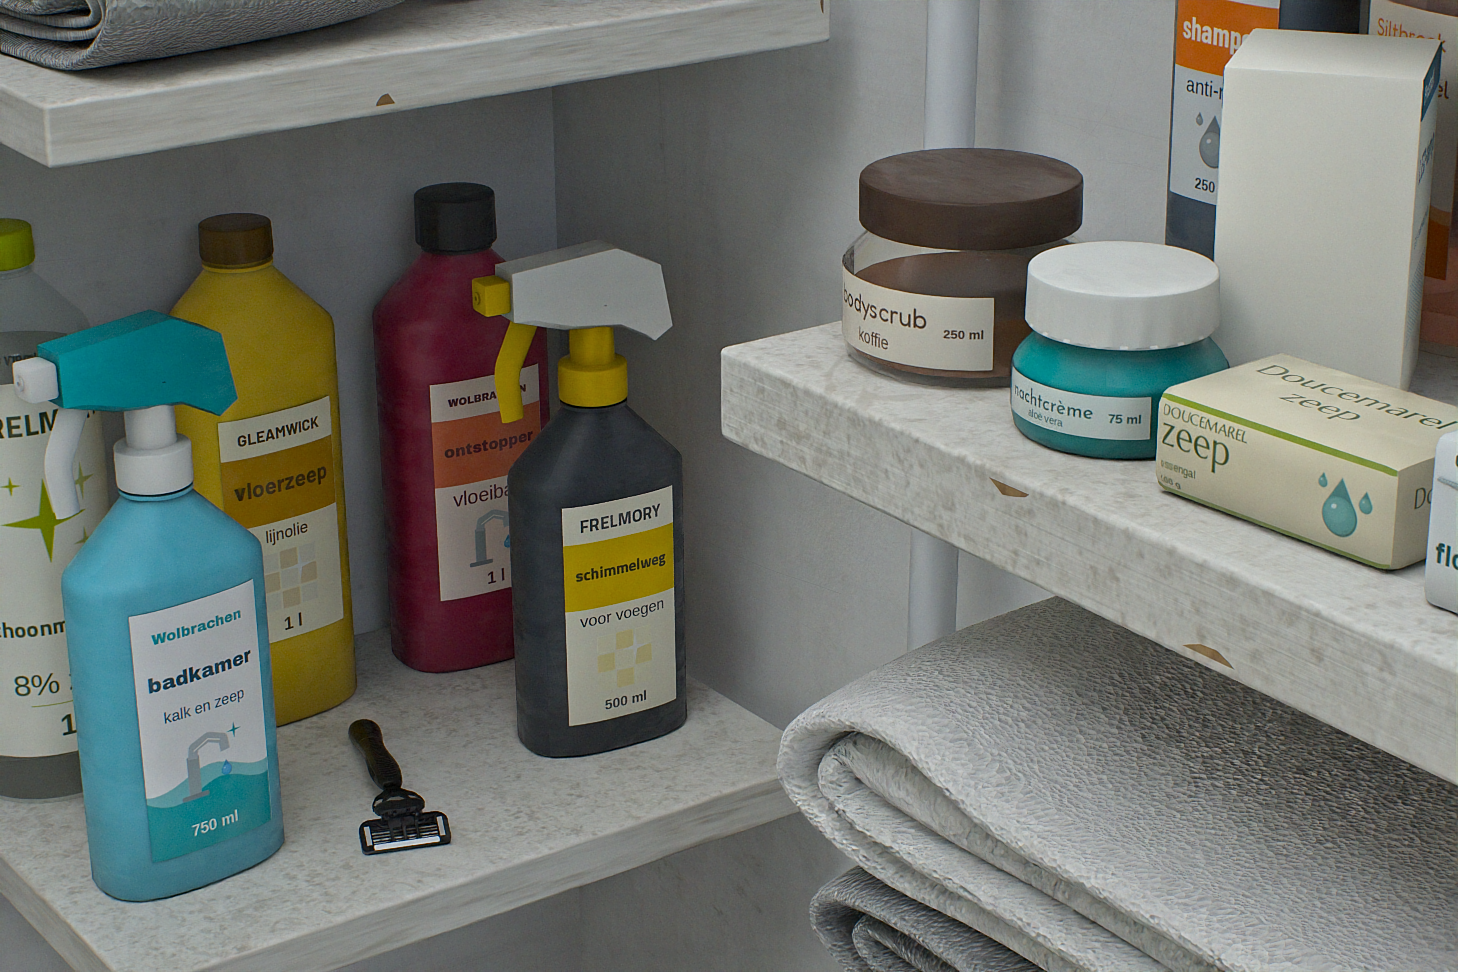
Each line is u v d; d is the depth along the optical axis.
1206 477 0.820
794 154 1.362
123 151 1.096
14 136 1.104
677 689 1.437
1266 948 0.829
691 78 1.421
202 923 1.264
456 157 1.513
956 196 0.918
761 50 1.262
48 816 1.362
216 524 1.255
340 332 1.502
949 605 1.269
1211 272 0.869
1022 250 0.993
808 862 1.491
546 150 1.545
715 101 1.407
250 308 1.378
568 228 1.553
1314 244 0.882
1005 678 0.976
